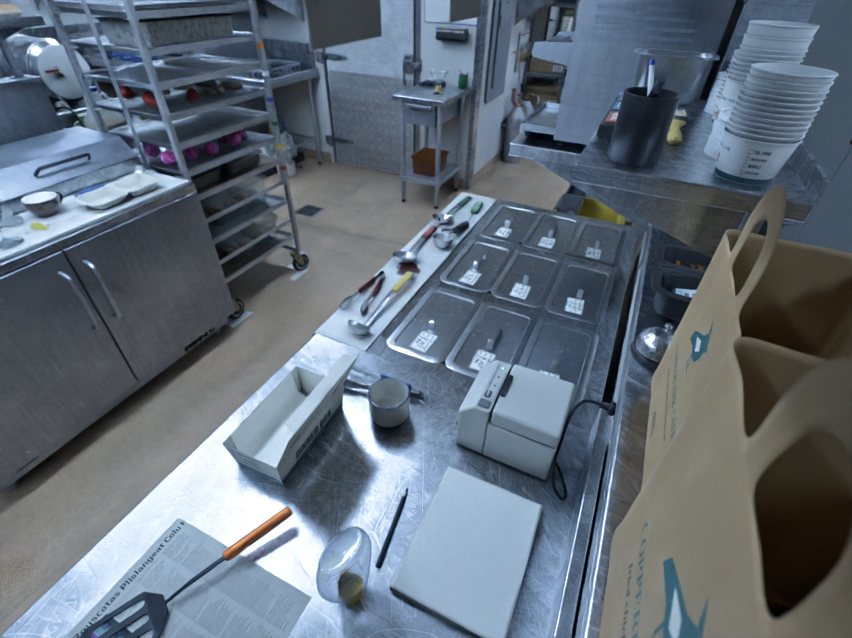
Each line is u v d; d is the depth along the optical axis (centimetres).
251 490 83.7
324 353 113.6
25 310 153.3
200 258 213.6
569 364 115.2
